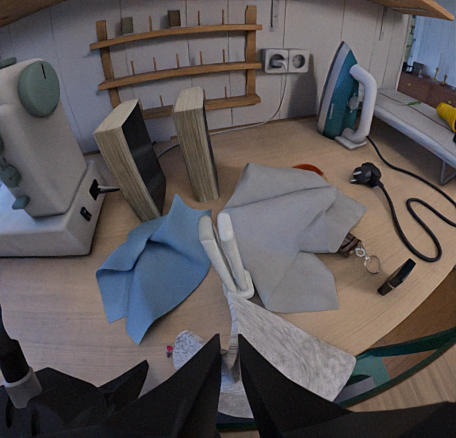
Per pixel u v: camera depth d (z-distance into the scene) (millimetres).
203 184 306
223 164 419
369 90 418
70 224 166
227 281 150
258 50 494
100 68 340
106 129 185
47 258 148
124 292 163
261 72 531
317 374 105
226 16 416
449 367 106
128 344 109
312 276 221
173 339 133
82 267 168
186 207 293
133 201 244
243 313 107
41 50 230
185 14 375
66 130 197
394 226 293
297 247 244
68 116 342
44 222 141
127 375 63
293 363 78
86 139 395
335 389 93
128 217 269
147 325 127
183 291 187
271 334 100
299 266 233
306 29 512
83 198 215
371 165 387
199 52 436
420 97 1506
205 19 400
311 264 233
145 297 156
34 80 109
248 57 483
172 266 215
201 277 210
